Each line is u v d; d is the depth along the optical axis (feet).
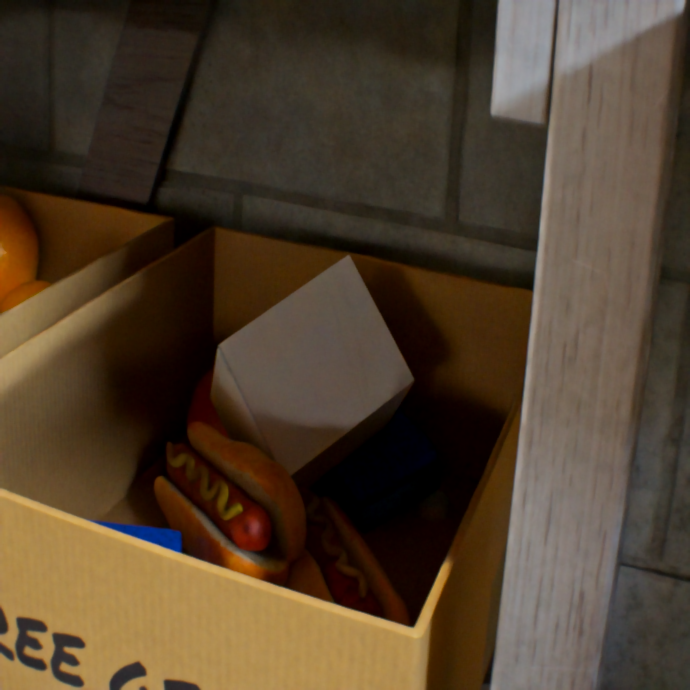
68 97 3.007
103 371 2.139
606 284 0.988
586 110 0.954
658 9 0.907
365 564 1.801
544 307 1.016
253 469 1.811
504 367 2.393
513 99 0.984
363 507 2.197
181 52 2.760
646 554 2.709
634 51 0.924
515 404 1.789
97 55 2.937
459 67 2.594
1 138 3.133
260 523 1.732
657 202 0.952
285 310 2.051
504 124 2.570
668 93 0.923
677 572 2.709
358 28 2.642
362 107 2.690
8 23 3.023
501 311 2.363
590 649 1.089
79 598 1.384
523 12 0.959
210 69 2.819
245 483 1.838
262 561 1.760
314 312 2.063
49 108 3.059
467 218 2.666
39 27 2.985
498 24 0.972
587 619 1.081
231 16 2.759
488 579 1.715
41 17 2.974
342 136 2.729
